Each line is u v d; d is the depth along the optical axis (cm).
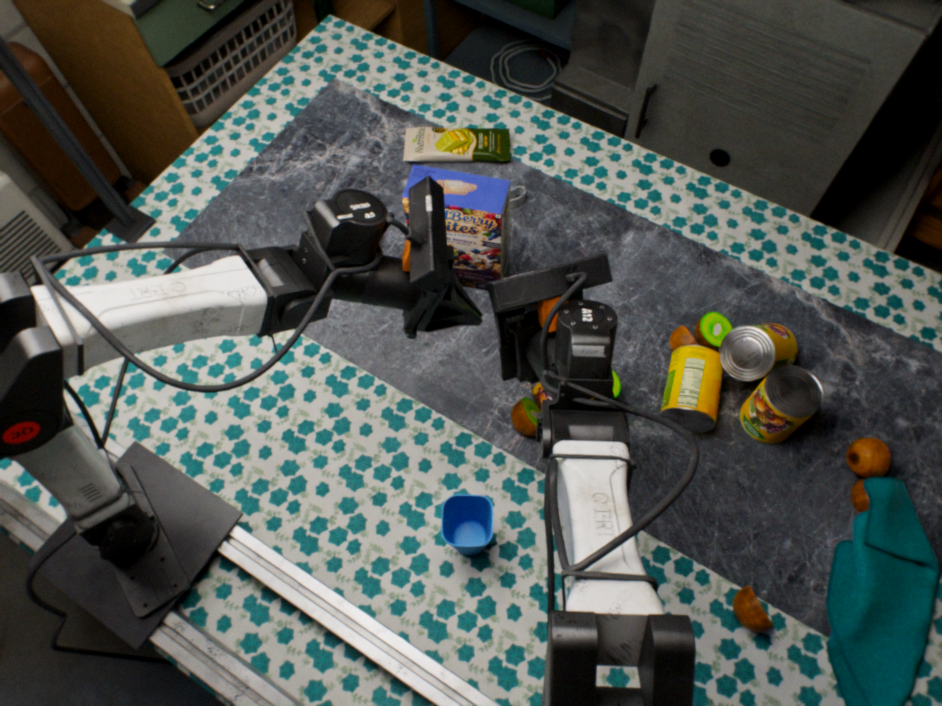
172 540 88.6
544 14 201.3
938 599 88.2
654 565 90.7
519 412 95.2
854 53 121.2
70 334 53.3
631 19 153.5
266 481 96.7
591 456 57.5
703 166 160.8
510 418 100.1
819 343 104.8
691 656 42.4
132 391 103.3
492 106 128.6
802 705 83.0
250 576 90.9
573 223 115.8
